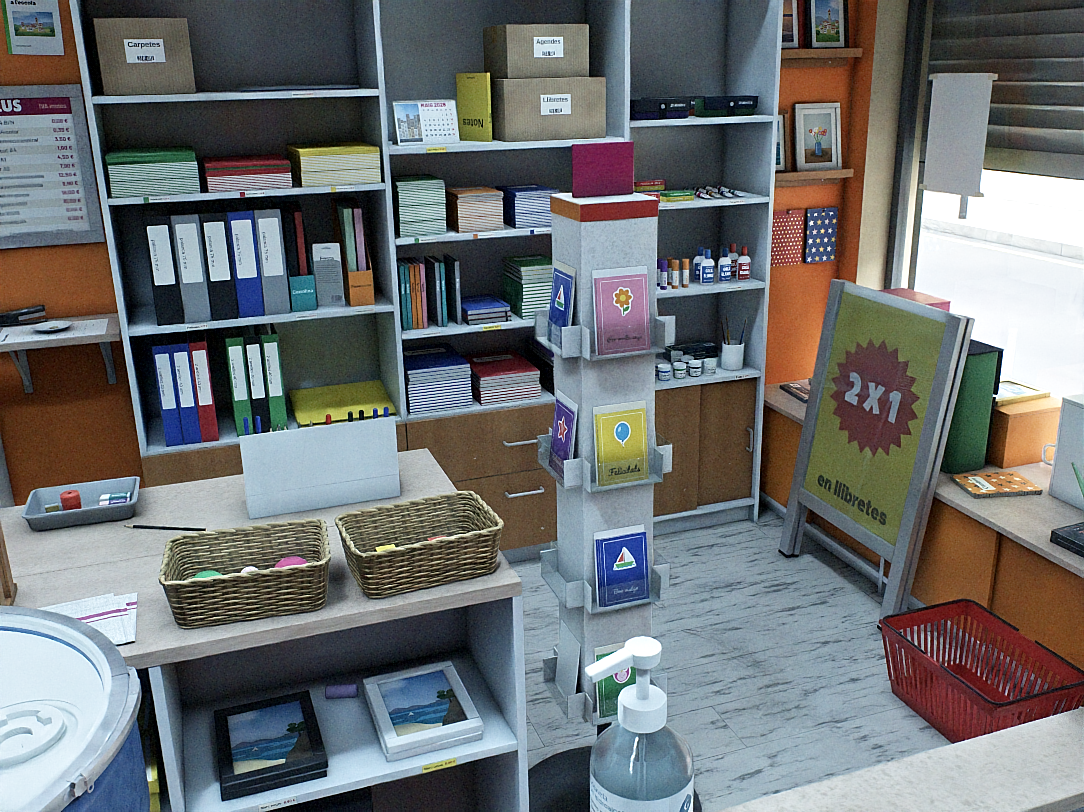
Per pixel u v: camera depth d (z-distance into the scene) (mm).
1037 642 2665
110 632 1600
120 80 2783
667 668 2987
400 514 1843
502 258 3617
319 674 2045
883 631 2801
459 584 1736
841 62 3860
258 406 3159
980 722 2707
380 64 2962
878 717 2743
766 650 3068
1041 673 2755
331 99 3264
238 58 3137
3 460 3126
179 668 1940
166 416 3072
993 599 2893
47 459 3313
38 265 3137
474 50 3372
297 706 1907
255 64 3158
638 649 652
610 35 3286
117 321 3136
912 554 3059
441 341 3630
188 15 3056
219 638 1587
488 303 3390
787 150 3859
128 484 2122
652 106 3326
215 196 2915
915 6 3728
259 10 3118
